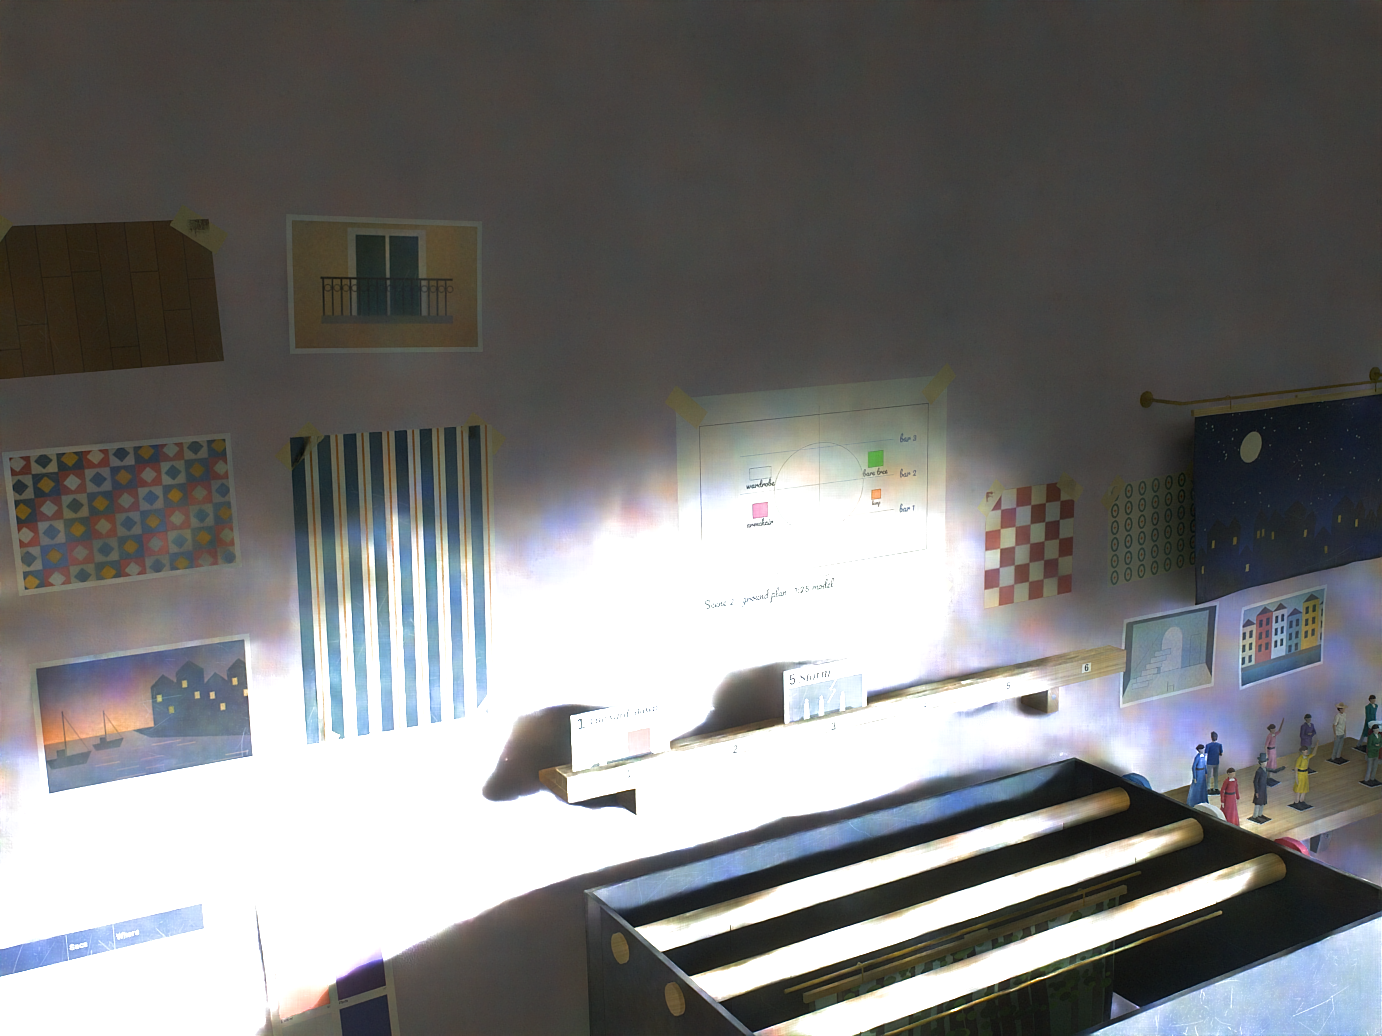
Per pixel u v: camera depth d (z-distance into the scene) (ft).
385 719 3.704
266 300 3.378
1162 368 4.927
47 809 3.323
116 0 3.111
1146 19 4.620
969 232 4.403
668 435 3.988
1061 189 4.560
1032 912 4.801
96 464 3.241
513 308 3.693
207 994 3.587
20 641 3.232
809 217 4.101
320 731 3.621
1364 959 3.666
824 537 4.317
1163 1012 3.289
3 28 3.012
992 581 4.692
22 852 3.311
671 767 3.944
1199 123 4.818
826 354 4.211
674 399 3.975
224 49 3.238
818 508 4.287
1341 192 5.241
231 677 3.477
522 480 3.788
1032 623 4.820
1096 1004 4.211
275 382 3.420
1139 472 4.956
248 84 3.276
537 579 3.859
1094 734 5.066
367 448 3.559
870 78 4.125
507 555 3.803
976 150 4.363
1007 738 4.852
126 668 3.350
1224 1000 3.398
